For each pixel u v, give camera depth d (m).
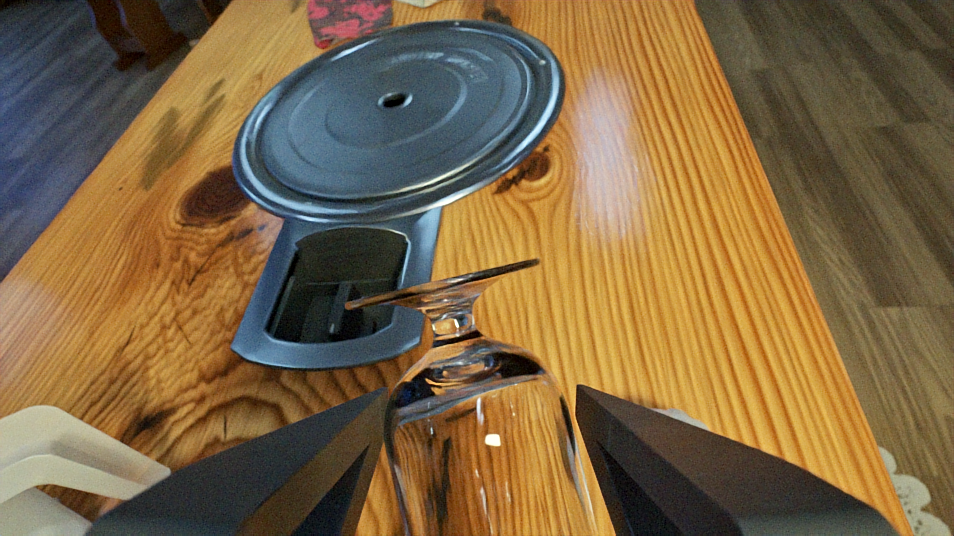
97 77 2.652
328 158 0.544
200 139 0.623
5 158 2.270
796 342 0.327
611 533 0.278
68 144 2.244
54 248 0.537
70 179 2.053
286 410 0.363
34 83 2.757
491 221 0.444
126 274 0.489
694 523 0.078
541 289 0.389
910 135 1.387
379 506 0.310
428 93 0.583
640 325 0.355
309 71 0.676
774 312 0.342
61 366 0.430
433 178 0.487
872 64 1.600
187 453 0.356
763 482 0.077
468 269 0.415
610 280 0.383
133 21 2.466
